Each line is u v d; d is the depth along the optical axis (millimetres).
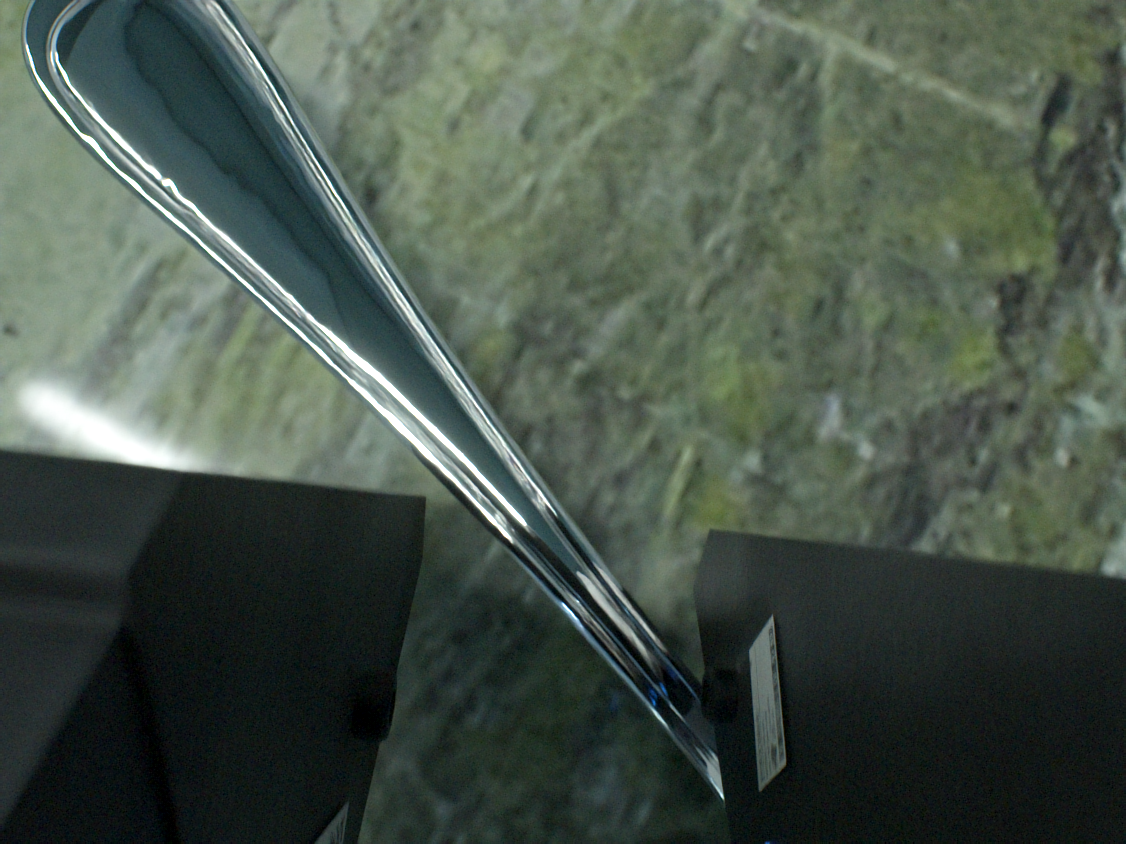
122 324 130
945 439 137
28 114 133
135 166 109
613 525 131
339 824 73
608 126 140
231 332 131
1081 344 140
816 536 133
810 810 73
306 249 111
